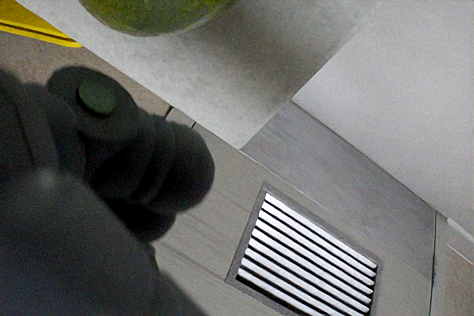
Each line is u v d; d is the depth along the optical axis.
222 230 0.977
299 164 1.204
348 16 0.156
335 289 1.055
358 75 1.195
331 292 1.056
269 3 0.163
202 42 0.187
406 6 1.003
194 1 0.116
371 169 1.361
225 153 1.093
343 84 1.233
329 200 1.194
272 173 1.139
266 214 1.066
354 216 1.213
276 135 1.216
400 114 1.235
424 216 1.390
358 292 1.086
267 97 0.197
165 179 0.052
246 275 0.958
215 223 0.977
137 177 0.050
